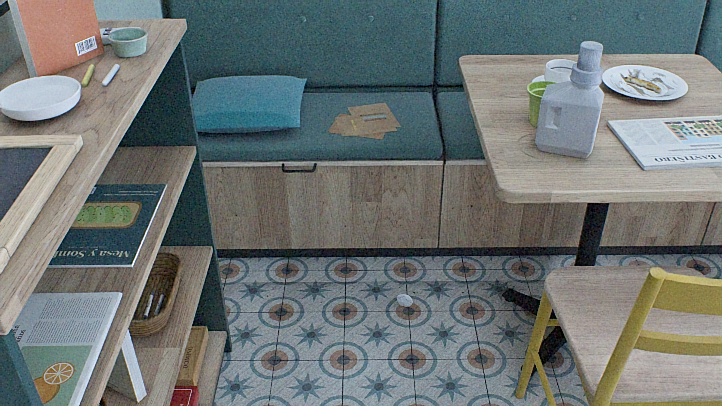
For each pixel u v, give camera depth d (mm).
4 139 995
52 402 979
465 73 1826
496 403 1848
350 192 2172
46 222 854
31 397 798
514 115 1623
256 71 2332
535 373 1933
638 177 1394
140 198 1421
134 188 1453
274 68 2327
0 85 1194
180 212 1723
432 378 1922
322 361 1977
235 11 2231
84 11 1246
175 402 1680
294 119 2072
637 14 2238
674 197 1362
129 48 1278
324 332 2073
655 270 1044
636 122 1568
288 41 2281
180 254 1753
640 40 2281
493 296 2200
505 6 2225
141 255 1274
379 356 1991
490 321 2106
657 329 1437
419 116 2214
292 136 2110
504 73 1824
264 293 2220
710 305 1064
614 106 1660
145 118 1574
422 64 2321
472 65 1869
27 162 951
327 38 2276
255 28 2259
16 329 1101
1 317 714
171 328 1534
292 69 2329
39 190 882
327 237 2272
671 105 1663
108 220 1357
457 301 2182
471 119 2195
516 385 1898
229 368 1957
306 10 2231
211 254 1773
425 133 2120
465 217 2228
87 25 1261
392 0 2215
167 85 1528
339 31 2265
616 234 2268
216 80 2246
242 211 2212
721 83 1767
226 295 2213
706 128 1543
